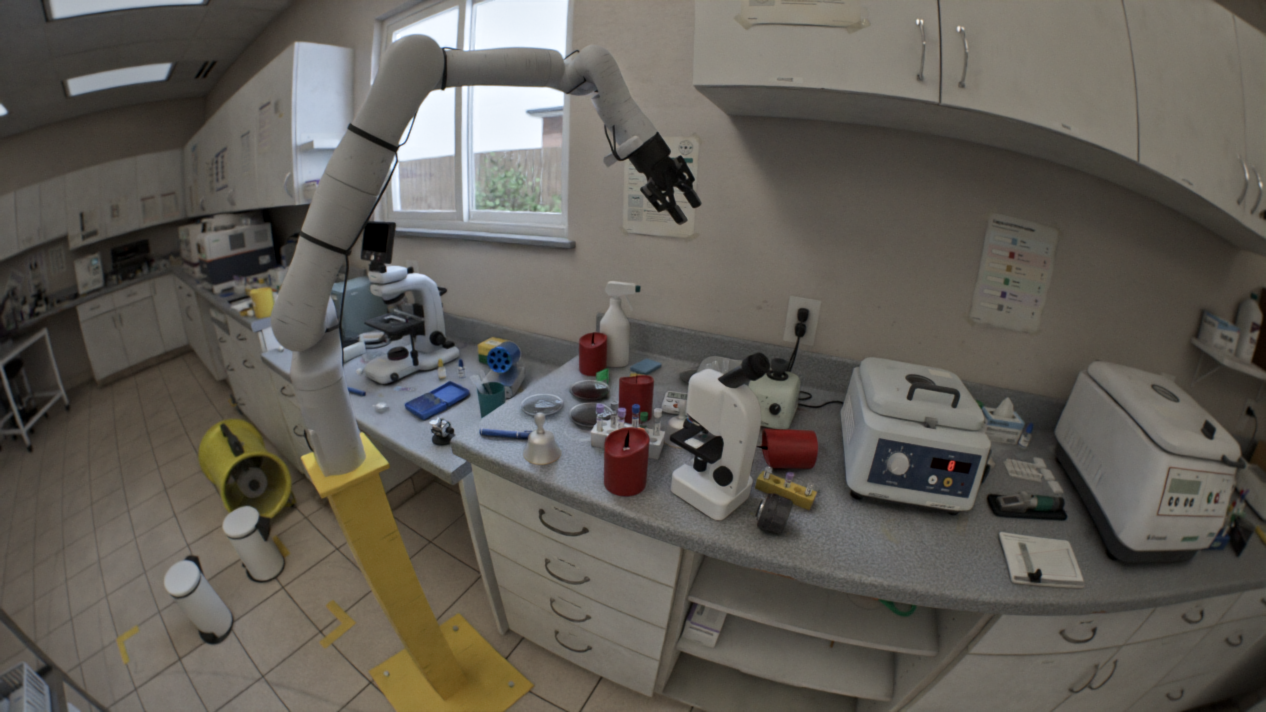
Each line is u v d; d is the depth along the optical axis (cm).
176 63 176.4
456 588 132.9
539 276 139.1
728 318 115.0
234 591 102.3
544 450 75.8
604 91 65.9
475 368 139.8
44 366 141.5
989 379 86.3
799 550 55.9
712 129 101.4
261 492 137.8
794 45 60.6
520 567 92.3
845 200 92.5
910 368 76.7
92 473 114.3
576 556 80.6
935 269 86.8
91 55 79.8
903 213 86.9
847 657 76.7
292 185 145.3
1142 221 53.2
